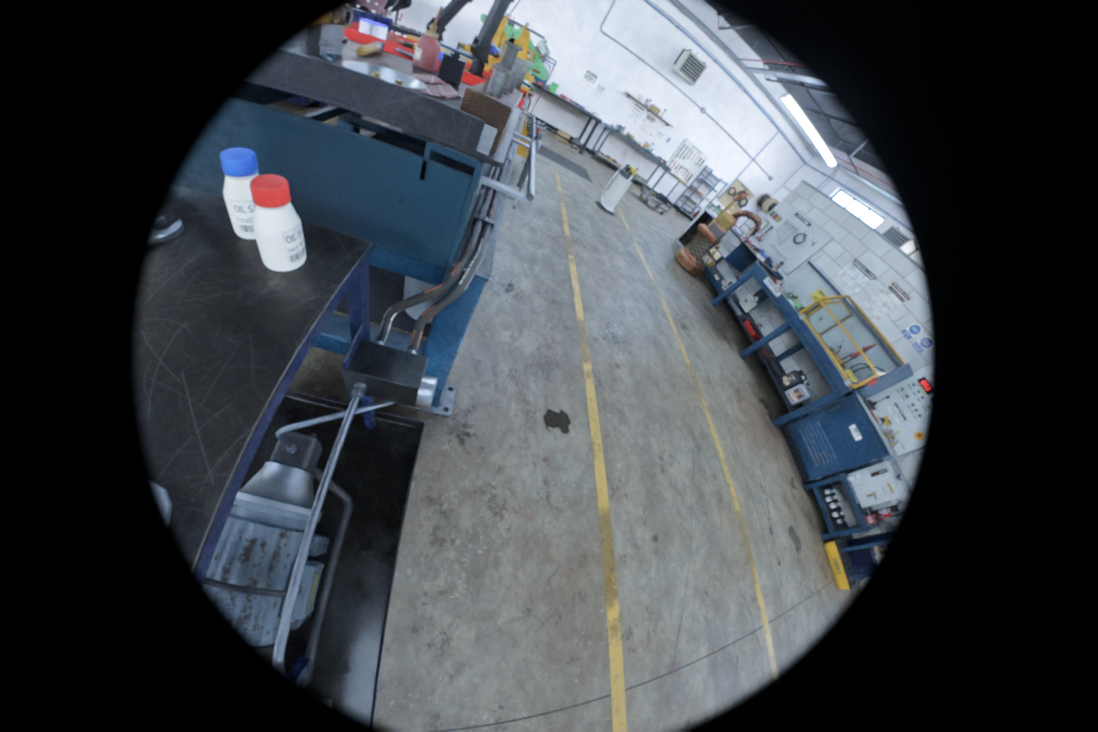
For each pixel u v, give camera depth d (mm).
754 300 3634
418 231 505
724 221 3581
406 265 592
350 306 441
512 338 1594
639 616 996
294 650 486
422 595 764
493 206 770
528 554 983
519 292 1867
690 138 6541
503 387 1376
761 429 2441
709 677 922
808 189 3317
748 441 2190
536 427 1330
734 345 3358
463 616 775
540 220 2710
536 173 3631
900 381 1877
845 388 2076
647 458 1537
